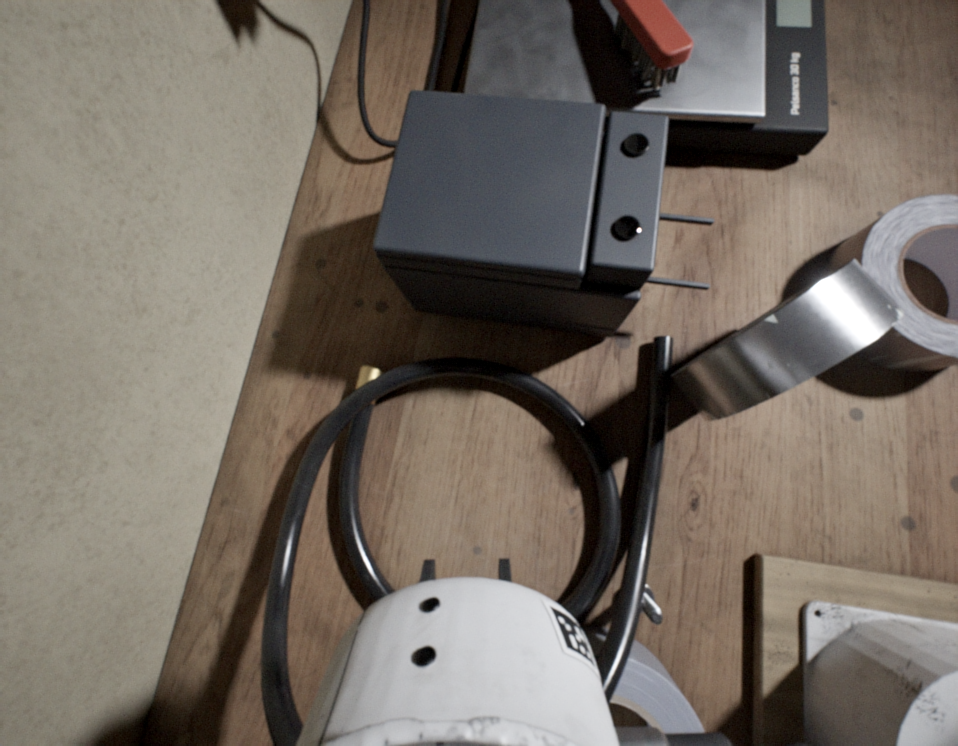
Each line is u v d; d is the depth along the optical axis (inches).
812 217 15.07
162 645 13.72
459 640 3.81
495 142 11.14
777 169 15.57
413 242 10.72
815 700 11.27
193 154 12.20
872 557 12.70
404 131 11.45
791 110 14.44
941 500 12.86
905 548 12.68
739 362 9.95
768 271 14.79
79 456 10.29
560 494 13.80
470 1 18.38
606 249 10.21
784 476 13.37
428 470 14.32
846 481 13.19
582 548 13.41
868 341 8.94
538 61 15.16
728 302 14.68
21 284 8.67
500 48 15.42
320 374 15.35
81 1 8.98
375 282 15.94
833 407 13.68
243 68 13.55
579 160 10.83
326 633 13.50
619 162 10.68
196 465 14.03
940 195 12.92
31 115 8.43
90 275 9.94
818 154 15.56
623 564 13.22
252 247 15.14
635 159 10.66
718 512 13.30
